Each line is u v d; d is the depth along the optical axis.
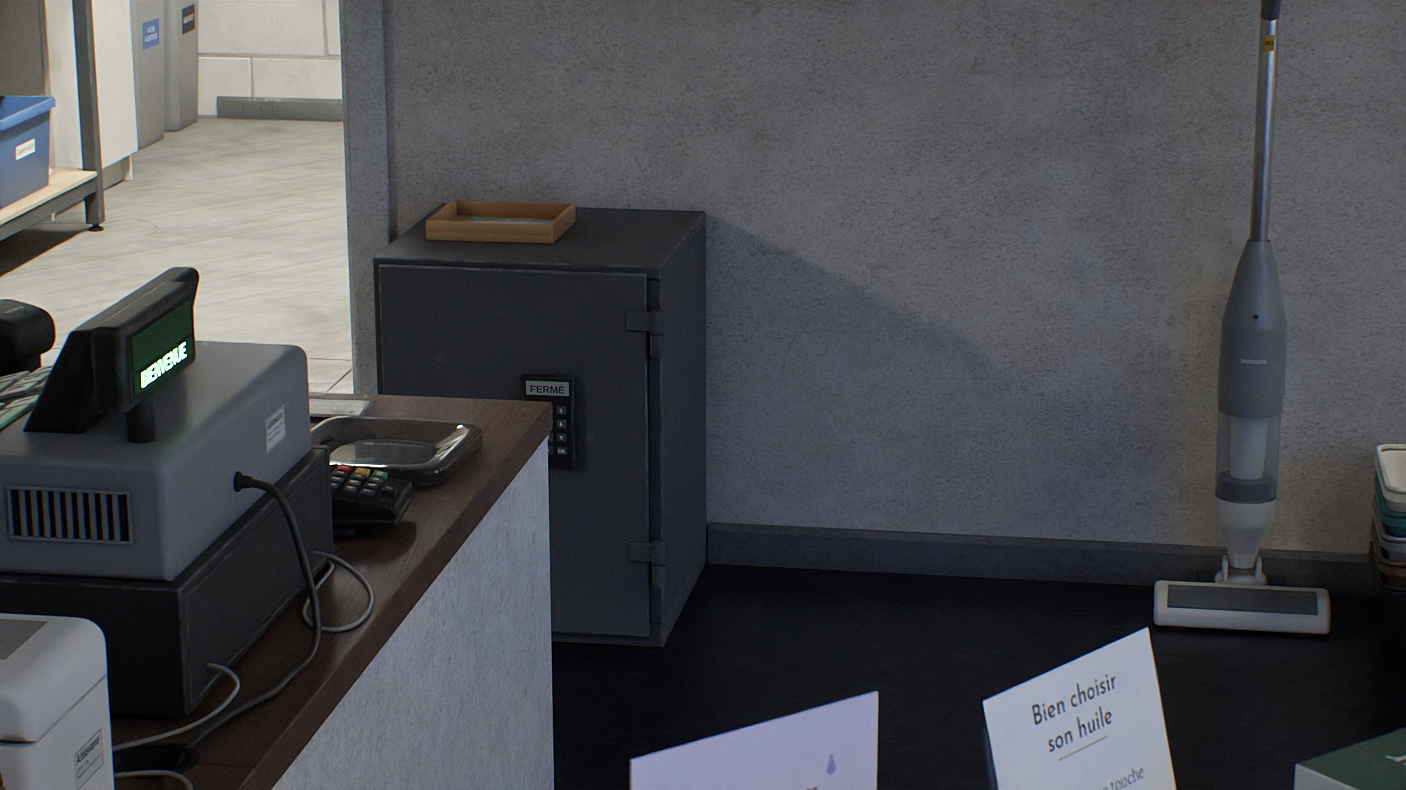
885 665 4.185
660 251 4.196
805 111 4.425
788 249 4.490
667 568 4.265
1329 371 4.398
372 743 2.306
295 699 2.116
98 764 1.881
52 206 6.918
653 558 4.200
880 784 3.753
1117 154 4.362
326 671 2.172
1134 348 4.439
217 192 7.736
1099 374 4.460
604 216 4.448
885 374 4.518
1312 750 3.862
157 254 6.967
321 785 2.165
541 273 4.118
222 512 2.159
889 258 4.466
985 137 4.389
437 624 2.505
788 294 4.509
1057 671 1.462
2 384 2.356
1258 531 4.344
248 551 2.188
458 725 2.598
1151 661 1.522
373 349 4.640
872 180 4.437
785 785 1.371
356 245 4.596
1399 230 4.321
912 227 4.446
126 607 2.046
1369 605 4.435
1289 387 4.415
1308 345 4.392
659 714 3.998
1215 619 4.312
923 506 4.567
